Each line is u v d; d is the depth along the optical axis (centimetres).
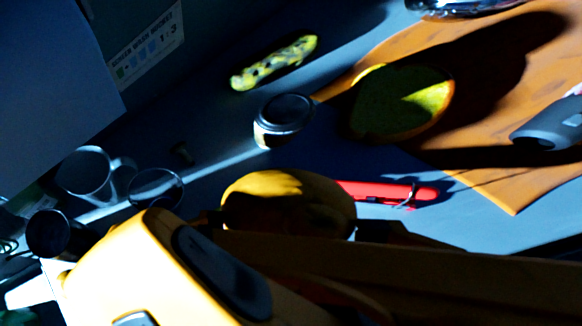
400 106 36.7
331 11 46.1
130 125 64.2
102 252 10.1
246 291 7.4
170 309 8.1
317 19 47.0
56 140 35.1
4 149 33.3
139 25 43.6
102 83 29.4
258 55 48.1
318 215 15.1
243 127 49.7
